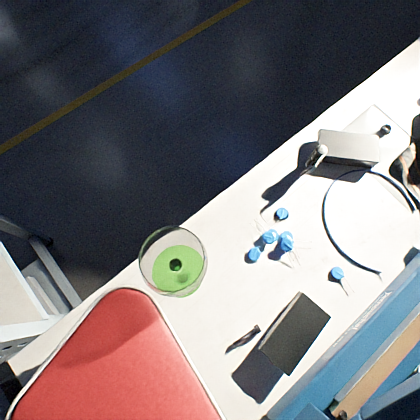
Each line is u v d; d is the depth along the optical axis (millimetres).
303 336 424
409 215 512
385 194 523
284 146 544
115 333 303
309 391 384
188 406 294
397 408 299
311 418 345
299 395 384
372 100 583
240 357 435
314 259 483
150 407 287
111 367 293
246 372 429
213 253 480
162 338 309
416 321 396
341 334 441
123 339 301
